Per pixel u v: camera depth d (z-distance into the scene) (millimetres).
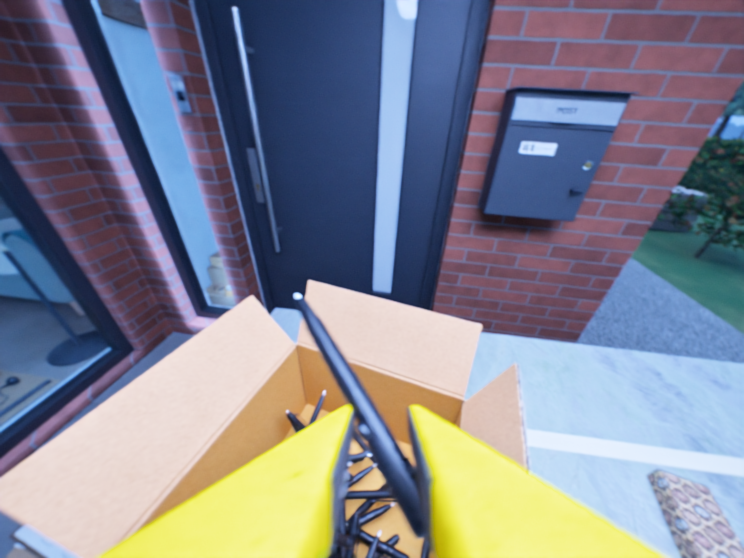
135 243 1350
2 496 194
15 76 926
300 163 1154
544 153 795
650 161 869
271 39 939
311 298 418
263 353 383
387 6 869
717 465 471
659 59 740
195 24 920
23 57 939
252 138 1126
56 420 1164
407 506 95
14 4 878
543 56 769
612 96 709
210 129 1039
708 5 676
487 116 864
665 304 2291
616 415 543
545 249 1074
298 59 959
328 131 1071
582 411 546
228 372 339
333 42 920
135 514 238
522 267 1130
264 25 921
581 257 1071
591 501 416
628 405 564
